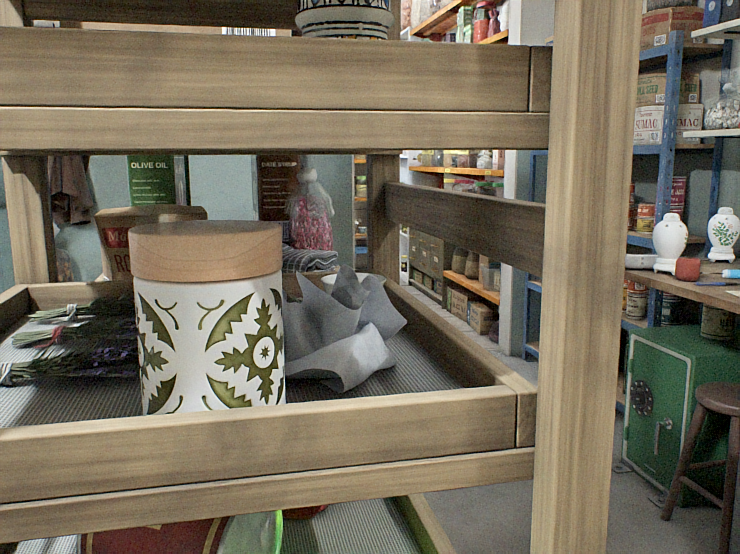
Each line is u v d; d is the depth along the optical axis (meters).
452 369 0.552
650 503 2.130
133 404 0.493
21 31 0.325
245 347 0.417
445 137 0.379
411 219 0.763
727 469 1.803
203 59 0.346
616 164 0.373
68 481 0.371
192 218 0.998
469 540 1.929
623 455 2.396
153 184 1.468
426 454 0.418
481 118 0.381
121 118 0.339
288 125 0.358
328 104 0.365
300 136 0.360
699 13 2.424
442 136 0.378
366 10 0.514
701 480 2.094
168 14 0.792
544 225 0.439
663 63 2.727
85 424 0.377
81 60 0.333
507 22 3.830
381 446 0.410
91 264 3.125
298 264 1.070
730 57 2.366
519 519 2.040
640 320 2.681
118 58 0.337
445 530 1.981
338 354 0.502
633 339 2.305
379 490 0.411
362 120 0.366
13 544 0.687
